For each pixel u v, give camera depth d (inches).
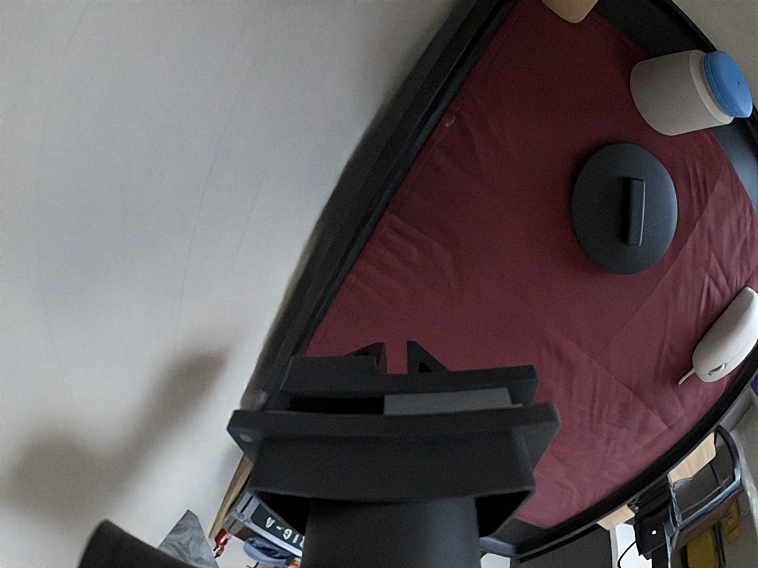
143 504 7.25
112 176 2.30
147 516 8.07
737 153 4.29
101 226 2.49
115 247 2.87
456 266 9.25
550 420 3.09
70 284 2.35
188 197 3.71
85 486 3.53
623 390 8.94
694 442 7.80
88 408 3.36
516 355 9.73
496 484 2.71
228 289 6.57
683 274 6.89
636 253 7.00
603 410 9.46
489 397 3.64
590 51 5.59
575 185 7.05
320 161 6.92
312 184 7.37
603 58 5.52
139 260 3.42
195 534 14.09
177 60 2.09
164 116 2.48
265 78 3.48
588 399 9.50
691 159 5.52
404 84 8.09
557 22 5.53
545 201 7.79
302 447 3.34
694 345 7.38
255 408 3.91
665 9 3.11
